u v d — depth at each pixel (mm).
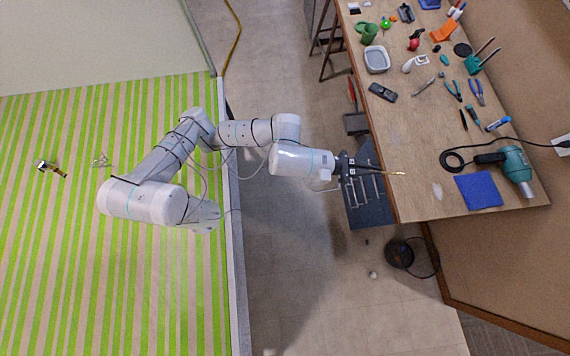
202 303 846
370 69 1035
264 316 1532
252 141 768
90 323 832
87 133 1085
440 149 925
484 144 920
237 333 816
